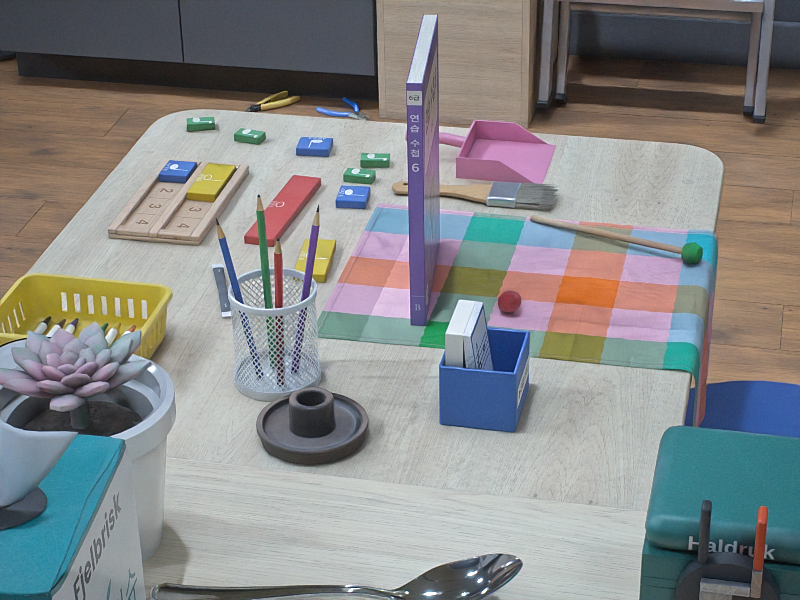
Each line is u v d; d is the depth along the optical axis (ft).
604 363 5.726
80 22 12.248
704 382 6.194
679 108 12.092
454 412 5.405
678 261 6.304
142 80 12.600
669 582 2.486
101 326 5.922
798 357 9.295
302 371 5.702
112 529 2.569
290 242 6.490
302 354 5.763
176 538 3.103
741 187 11.032
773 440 2.611
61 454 2.469
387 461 5.277
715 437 2.620
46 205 10.988
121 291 5.916
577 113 12.050
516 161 7.033
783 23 12.515
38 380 2.915
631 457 5.273
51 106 12.312
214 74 12.456
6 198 11.082
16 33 12.395
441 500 3.186
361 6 11.750
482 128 7.197
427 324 5.959
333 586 2.930
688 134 11.724
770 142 11.594
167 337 5.921
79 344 2.969
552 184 6.771
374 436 5.393
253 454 5.321
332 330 5.936
